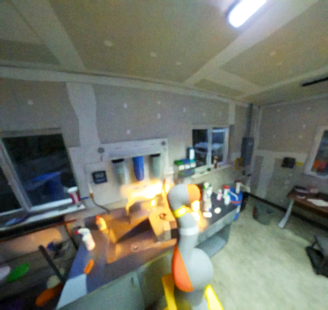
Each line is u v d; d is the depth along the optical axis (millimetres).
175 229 887
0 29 401
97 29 471
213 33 531
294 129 1721
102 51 611
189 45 614
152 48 626
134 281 737
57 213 923
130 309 797
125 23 457
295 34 516
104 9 390
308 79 1007
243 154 2149
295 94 1459
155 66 815
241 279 1101
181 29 506
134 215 1251
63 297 548
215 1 382
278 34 522
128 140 1107
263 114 2130
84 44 545
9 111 659
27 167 2511
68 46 542
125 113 1033
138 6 392
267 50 642
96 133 956
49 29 437
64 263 1007
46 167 3204
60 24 424
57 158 3865
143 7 397
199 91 1371
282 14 421
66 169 4397
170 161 1402
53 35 468
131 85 996
